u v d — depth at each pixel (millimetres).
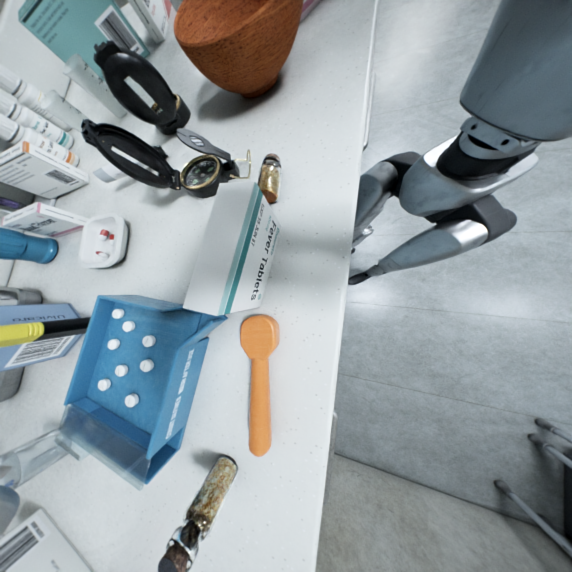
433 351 795
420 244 318
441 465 734
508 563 534
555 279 707
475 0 953
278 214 140
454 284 806
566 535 610
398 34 1062
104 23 203
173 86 209
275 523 110
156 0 214
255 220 91
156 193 191
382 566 507
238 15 145
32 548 151
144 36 247
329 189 130
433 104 944
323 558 512
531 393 683
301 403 115
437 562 524
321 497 105
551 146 769
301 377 117
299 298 125
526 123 138
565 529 611
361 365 876
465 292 790
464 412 735
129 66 128
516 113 138
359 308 915
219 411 132
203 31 145
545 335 694
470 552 551
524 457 666
